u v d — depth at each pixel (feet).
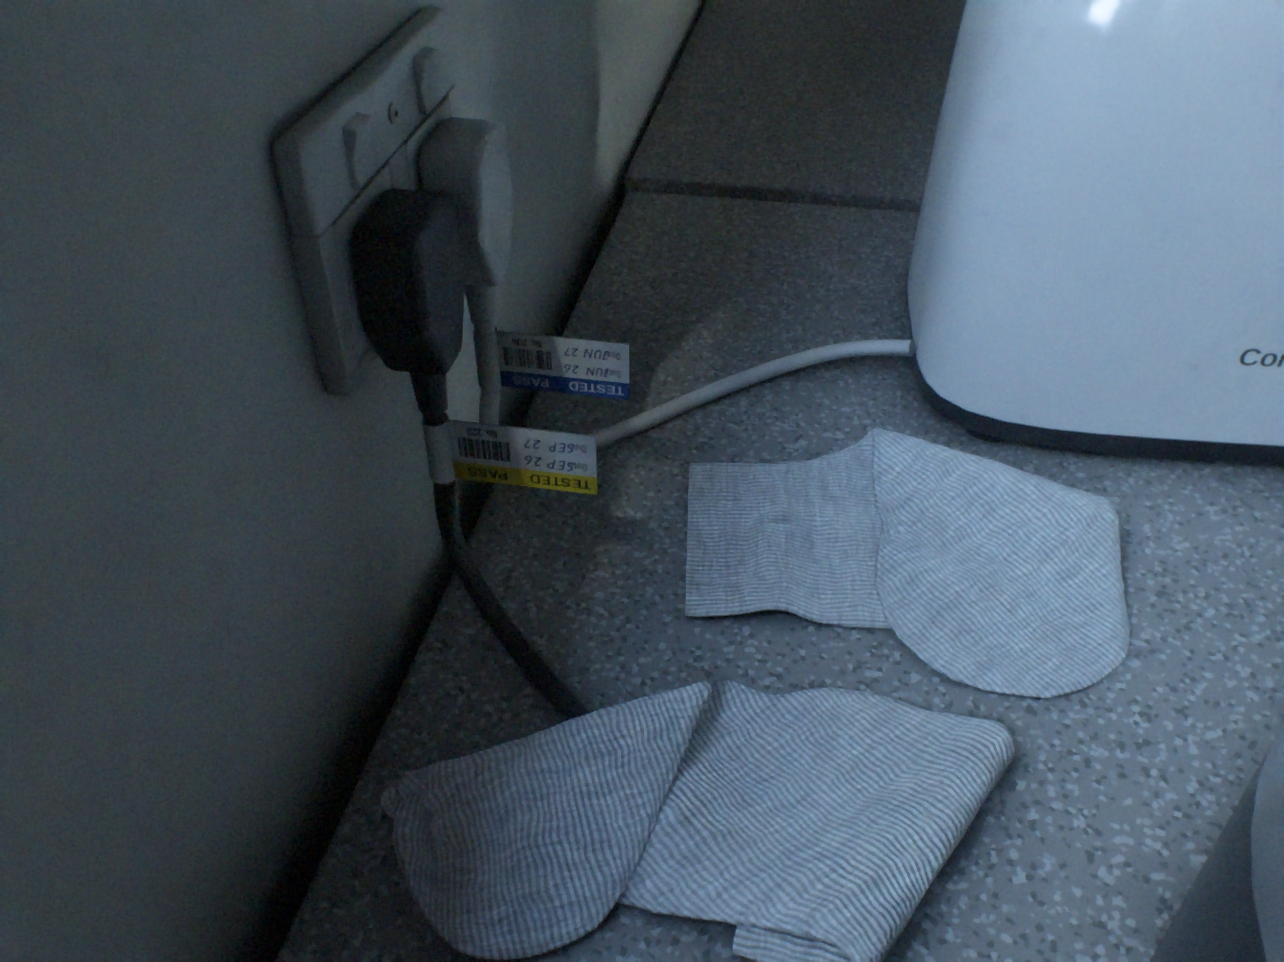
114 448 0.755
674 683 1.261
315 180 0.935
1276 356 1.428
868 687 1.256
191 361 0.835
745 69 2.833
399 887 1.067
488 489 1.659
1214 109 1.258
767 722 1.203
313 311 1.005
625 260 2.046
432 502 1.414
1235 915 0.743
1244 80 1.237
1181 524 1.470
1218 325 1.413
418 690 1.255
